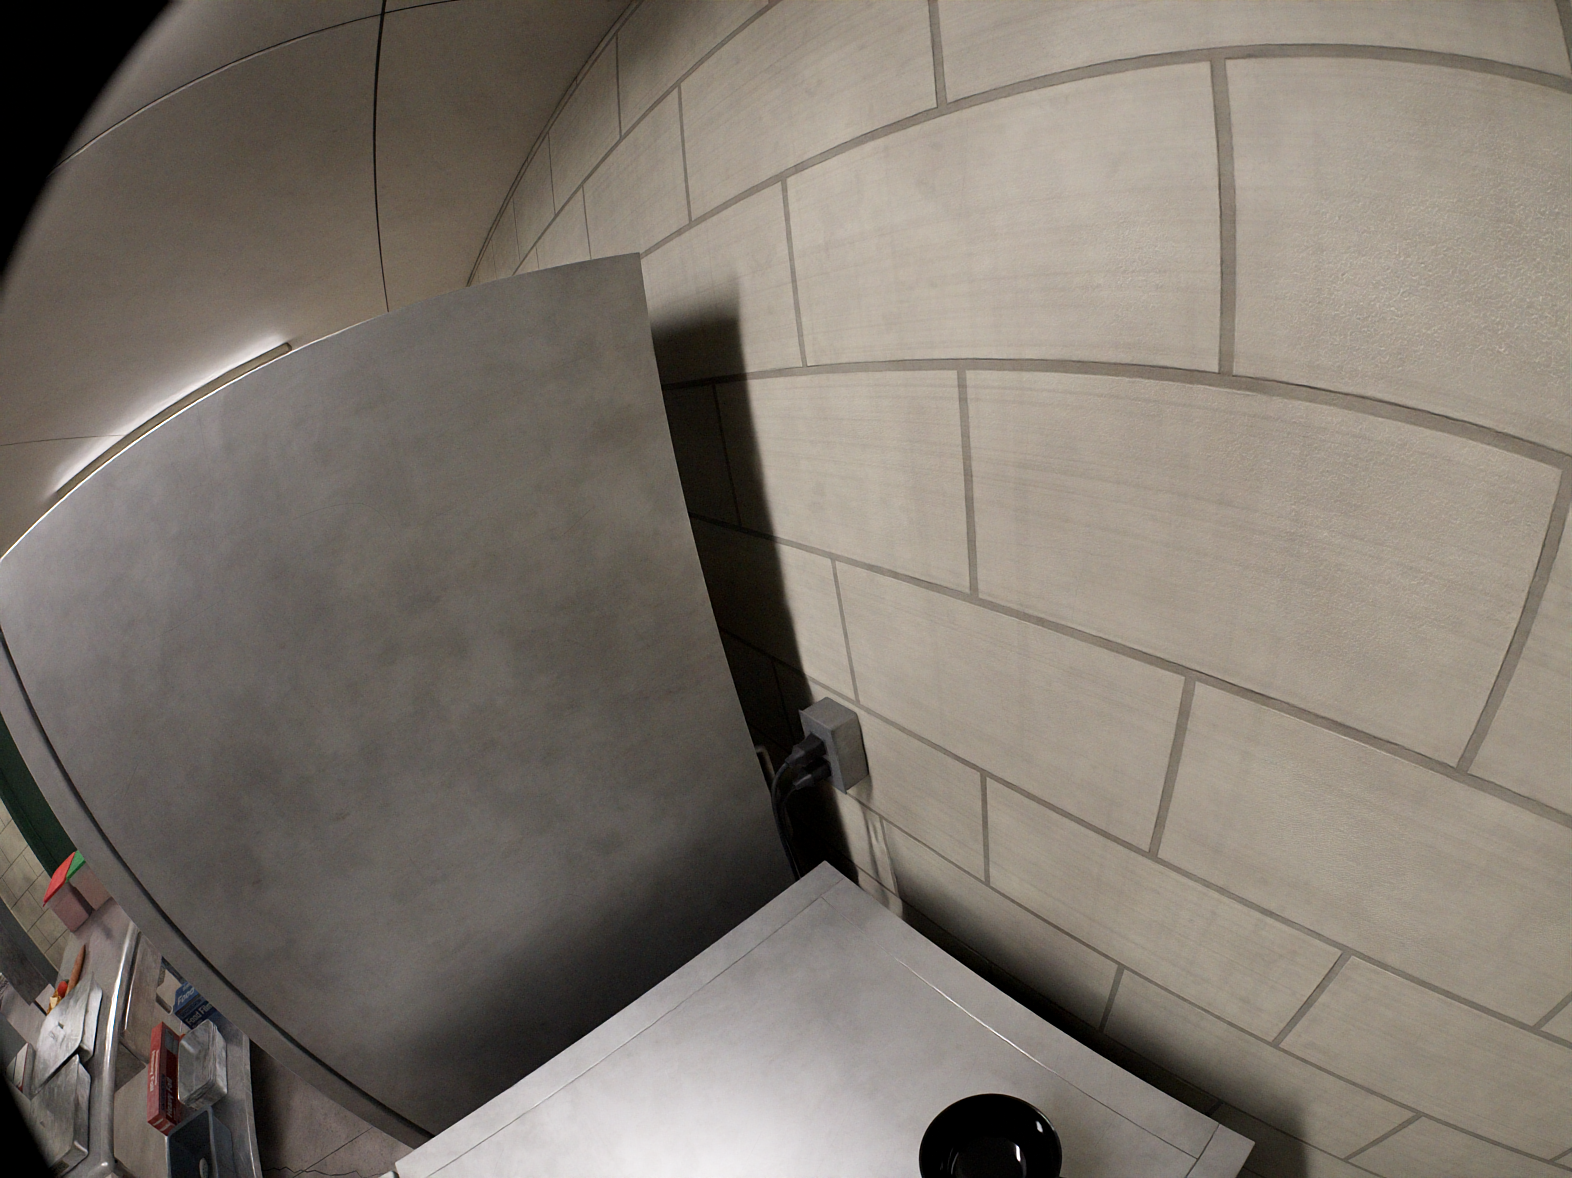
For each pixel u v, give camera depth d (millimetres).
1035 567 464
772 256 489
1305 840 395
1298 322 254
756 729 1067
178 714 221
